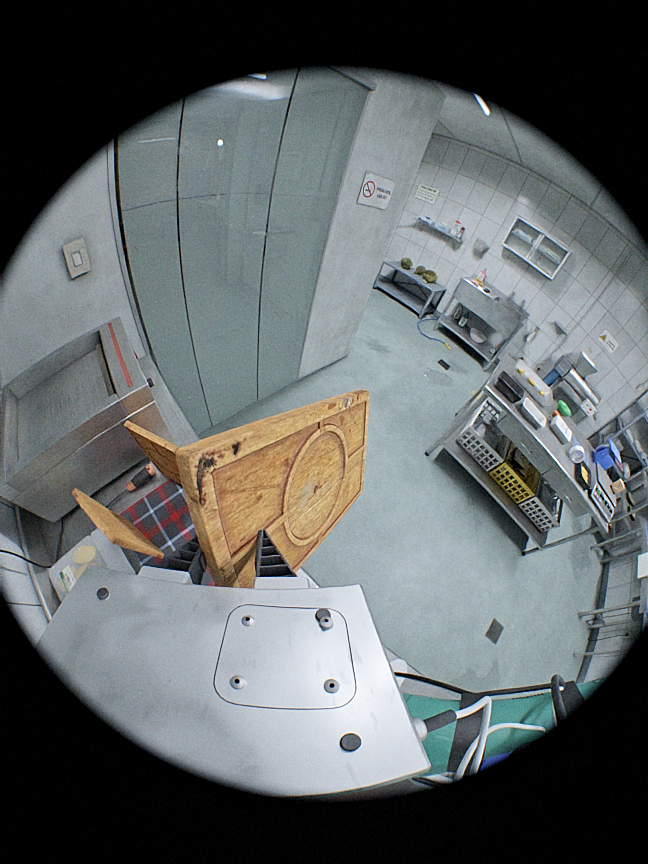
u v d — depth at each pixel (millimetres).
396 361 2562
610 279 1442
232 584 136
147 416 532
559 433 1237
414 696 144
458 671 1049
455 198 2270
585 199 1047
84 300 508
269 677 54
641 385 1631
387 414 2095
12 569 210
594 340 1999
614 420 2153
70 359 492
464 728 89
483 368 3085
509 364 1595
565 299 2062
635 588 1054
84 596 58
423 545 1528
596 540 1927
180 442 688
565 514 2013
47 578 309
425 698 138
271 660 61
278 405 1874
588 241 1405
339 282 1484
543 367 2762
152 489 588
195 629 66
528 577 1519
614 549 1713
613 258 1265
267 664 59
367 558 1407
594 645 1057
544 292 2234
